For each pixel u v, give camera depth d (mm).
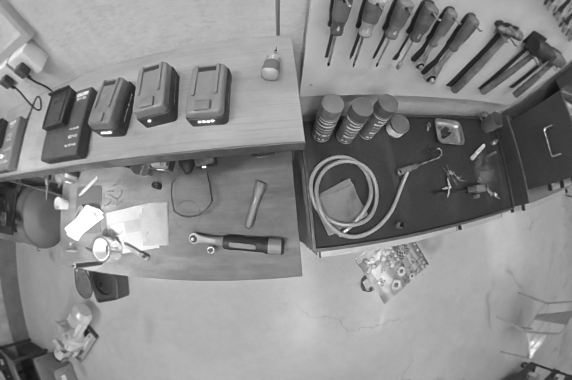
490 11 313
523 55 419
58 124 343
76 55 373
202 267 706
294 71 442
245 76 437
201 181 783
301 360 1354
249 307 1461
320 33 439
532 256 1540
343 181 762
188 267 704
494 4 291
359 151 795
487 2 293
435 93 684
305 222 904
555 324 1239
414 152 801
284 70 442
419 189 764
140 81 361
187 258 712
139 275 684
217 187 780
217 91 374
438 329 1401
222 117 382
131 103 403
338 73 582
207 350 1348
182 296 1458
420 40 407
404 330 1414
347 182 760
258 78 436
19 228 867
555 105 519
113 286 1285
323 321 1444
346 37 452
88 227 704
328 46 479
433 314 1442
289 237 743
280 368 1330
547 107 566
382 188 762
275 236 742
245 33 455
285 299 1485
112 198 753
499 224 1641
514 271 1509
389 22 386
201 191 774
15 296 1143
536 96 681
